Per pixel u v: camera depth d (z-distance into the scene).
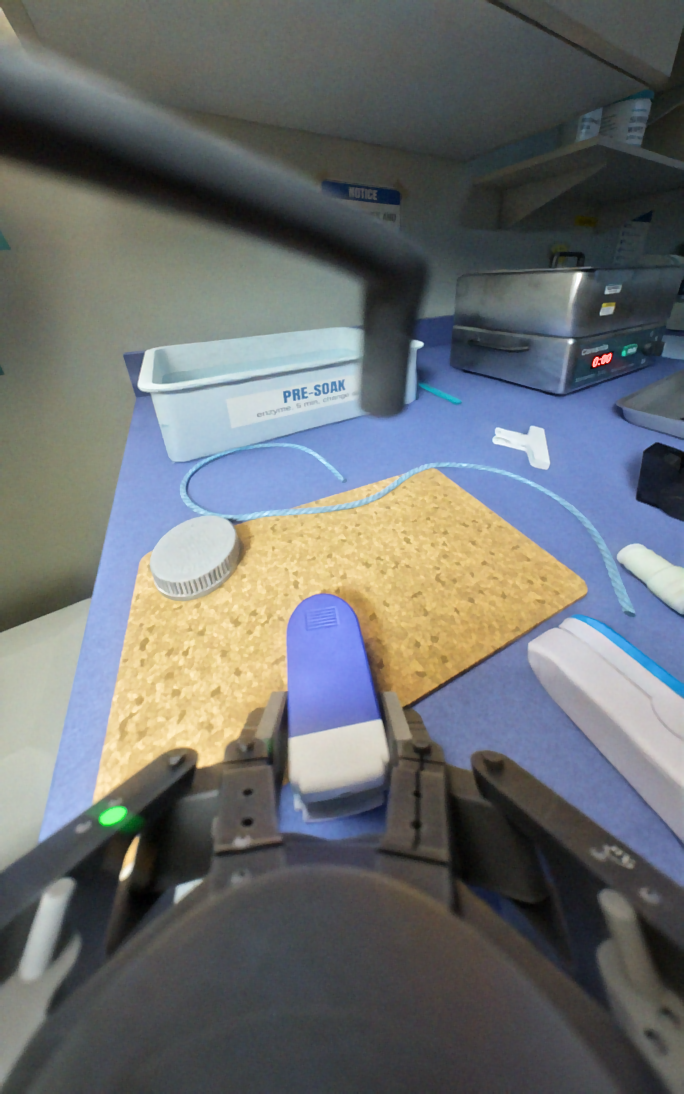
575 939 0.058
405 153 0.625
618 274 0.389
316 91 0.416
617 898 0.054
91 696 0.135
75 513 0.532
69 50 0.329
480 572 0.182
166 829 0.076
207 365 0.496
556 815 0.069
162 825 0.076
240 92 0.412
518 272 0.439
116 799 0.073
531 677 0.136
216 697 0.131
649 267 0.435
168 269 0.493
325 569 0.188
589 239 1.008
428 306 0.770
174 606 0.169
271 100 0.433
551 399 0.433
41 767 0.322
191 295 0.519
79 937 0.054
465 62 0.372
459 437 0.341
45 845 0.063
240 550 0.202
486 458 0.300
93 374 0.487
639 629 0.152
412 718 0.110
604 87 0.434
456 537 0.207
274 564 0.192
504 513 0.230
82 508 0.535
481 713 0.125
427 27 0.317
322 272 0.615
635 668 0.119
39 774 0.318
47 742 0.338
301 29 0.314
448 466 0.285
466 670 0.139
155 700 0.131
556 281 0.394
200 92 0.409
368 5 0.289
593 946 0.056
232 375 0.304
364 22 0.308
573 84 0.424
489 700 0.129
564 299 0.391
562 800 0.073
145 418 0.424
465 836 0.075
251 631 0.156
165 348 0.460
